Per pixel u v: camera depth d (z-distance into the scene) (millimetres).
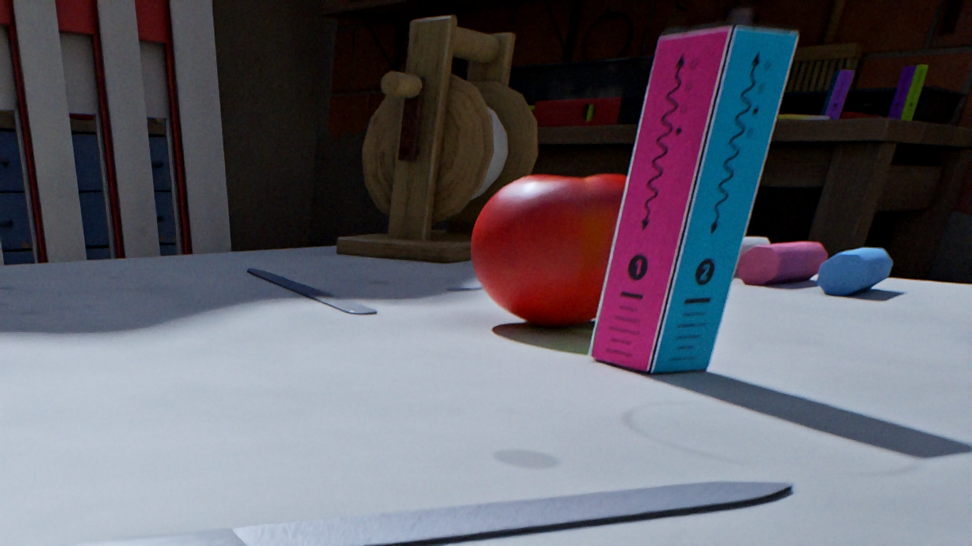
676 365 267
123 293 421
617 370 272
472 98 566
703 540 146
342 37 2911
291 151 3051
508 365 277
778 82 239
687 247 250
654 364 264
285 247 3184
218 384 247
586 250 306
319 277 495
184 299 405
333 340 313
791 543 146
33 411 217
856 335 339
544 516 152
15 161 2023
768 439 203
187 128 698
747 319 373
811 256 497
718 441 201
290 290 440
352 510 157
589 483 172
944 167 1727
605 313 277
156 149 2234
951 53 1749
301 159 3091
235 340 310
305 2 2875
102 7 638
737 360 290
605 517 152
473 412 222
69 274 491
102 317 353
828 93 1660
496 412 222
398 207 611
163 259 579
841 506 162
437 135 579
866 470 183
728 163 244
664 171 251
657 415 222
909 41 1791
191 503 159
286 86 2943
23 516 152
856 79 1877
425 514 152
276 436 200
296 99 2987
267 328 334
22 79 615
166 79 702
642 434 205
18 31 605
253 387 244
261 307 385
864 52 1852
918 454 194
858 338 333
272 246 3145
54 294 414
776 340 326
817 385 257
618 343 274
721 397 241
